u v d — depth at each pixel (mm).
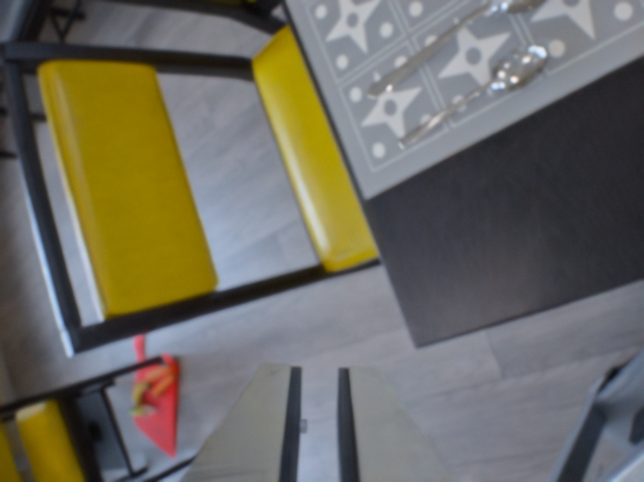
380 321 1348
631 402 806
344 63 444
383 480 64
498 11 361
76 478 1608
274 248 1543
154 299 672
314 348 1492
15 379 2985
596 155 338
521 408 1144
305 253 1474
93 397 2319
